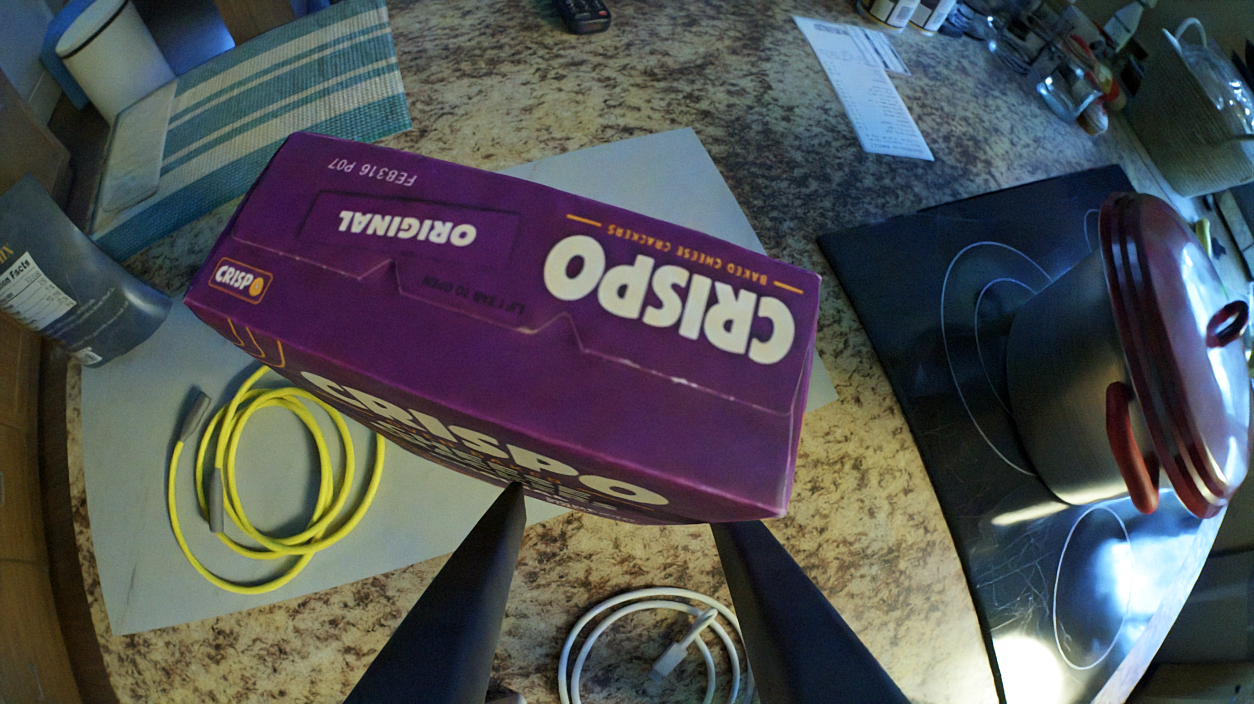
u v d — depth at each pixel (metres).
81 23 0.782
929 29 0.532
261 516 0.276
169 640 0.233
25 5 0.914
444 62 0.418
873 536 0.315
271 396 0.293
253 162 0.361
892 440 0.339
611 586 0.291
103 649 0.214
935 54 0.528
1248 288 0.578
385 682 0.088
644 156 0.395
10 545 0.680
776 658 0.098
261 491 0.281
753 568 0.130
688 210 0.381
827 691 0.084
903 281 0.380
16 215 0.150
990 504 0.324
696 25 0.470
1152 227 0.214
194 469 0.277
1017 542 0.316
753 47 0.467
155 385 0.291
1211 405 0.169
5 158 0.813
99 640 0.216
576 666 0.269
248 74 0.400
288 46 0.416
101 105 1.058
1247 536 0.770
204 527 0.266
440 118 0.393
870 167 0.426
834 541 0.311
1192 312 0.186
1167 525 0.334
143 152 0.354
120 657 0.216
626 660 0.276
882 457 0.334
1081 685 0.273
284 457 0.291
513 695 0.257
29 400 0.985
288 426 0.298
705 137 0.412
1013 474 0.335
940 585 0.306
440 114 0.395
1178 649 0.886
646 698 0.269
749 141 0.416
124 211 0.331
